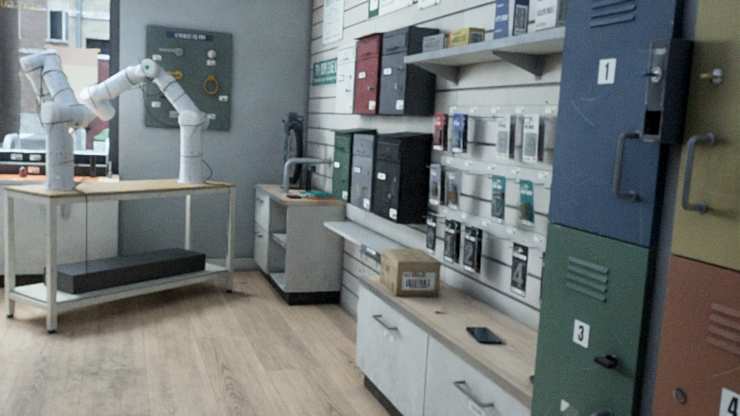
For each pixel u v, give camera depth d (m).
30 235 4.036
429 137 2.914
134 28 4.428
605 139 1.179
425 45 2.613
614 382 1.152
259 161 4.815
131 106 4.487
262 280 4.618
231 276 4.239
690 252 1.001
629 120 1.124
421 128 3.030
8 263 3.454
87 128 4.296
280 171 4.874
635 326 1.106
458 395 1.982
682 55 0.998
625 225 1.130
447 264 2.777
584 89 1.234
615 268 1.152
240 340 3.356
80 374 2.815
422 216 2.751
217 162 4.720
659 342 1.081
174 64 4.518
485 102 2.498
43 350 3.067
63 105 3.378
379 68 3.164
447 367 2.050
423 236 3.000
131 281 3.720
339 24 4.170
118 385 2.725
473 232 2.439
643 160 1.093
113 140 4.558
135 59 4.455
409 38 2.827
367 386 2.829
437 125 2.729
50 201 3.205
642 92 1.096
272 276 4.317
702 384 0.978
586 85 1.229
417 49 2.845
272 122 4.807
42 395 2.591
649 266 1.085
